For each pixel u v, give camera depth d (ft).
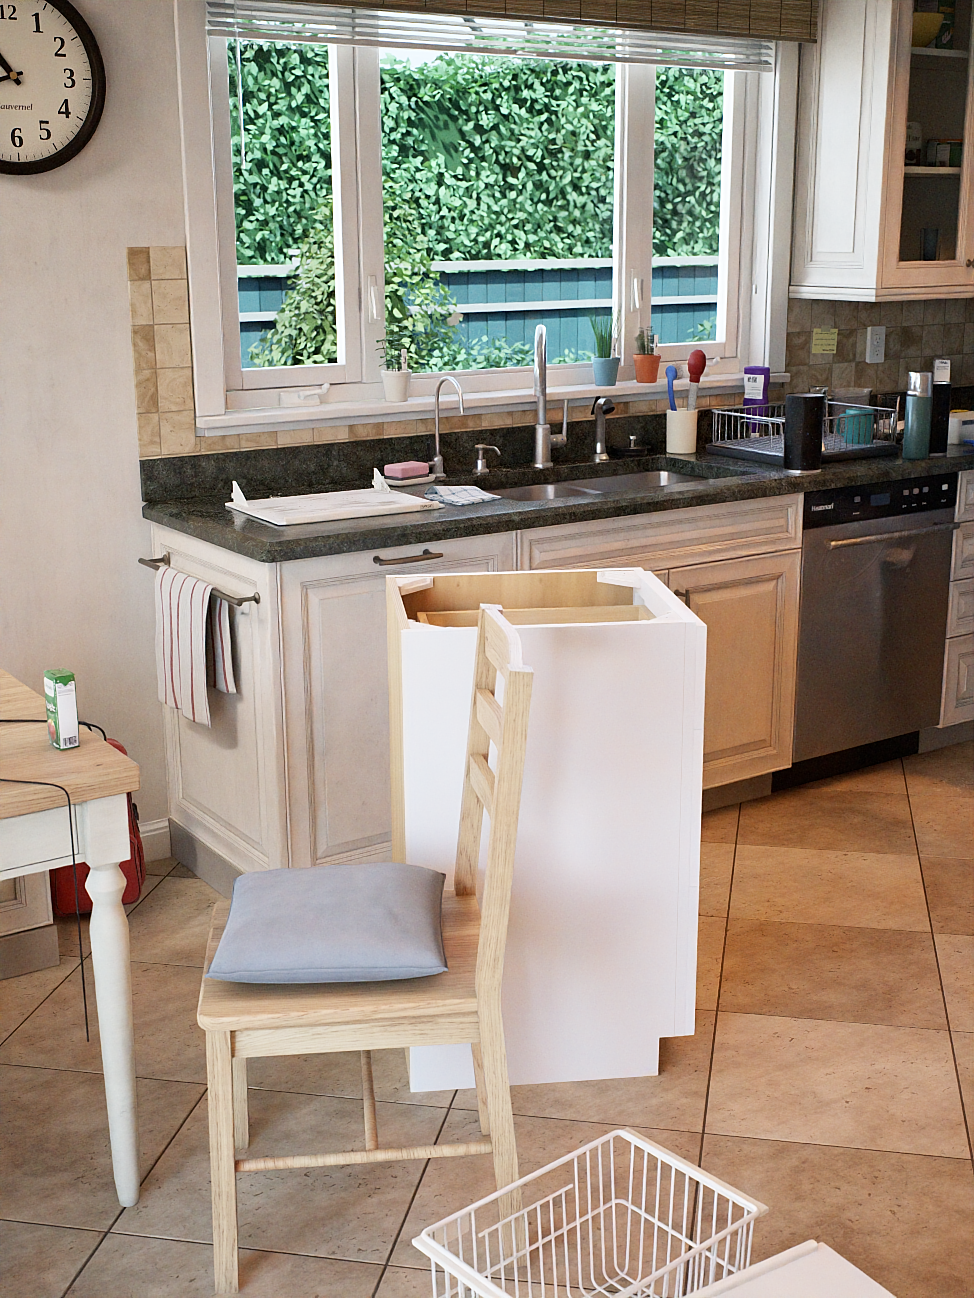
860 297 15.030
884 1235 8.239
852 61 14.753
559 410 14.517
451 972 7.859
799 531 13.737
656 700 9.163
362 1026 7.585
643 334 14.912
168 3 11.761
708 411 15.485
